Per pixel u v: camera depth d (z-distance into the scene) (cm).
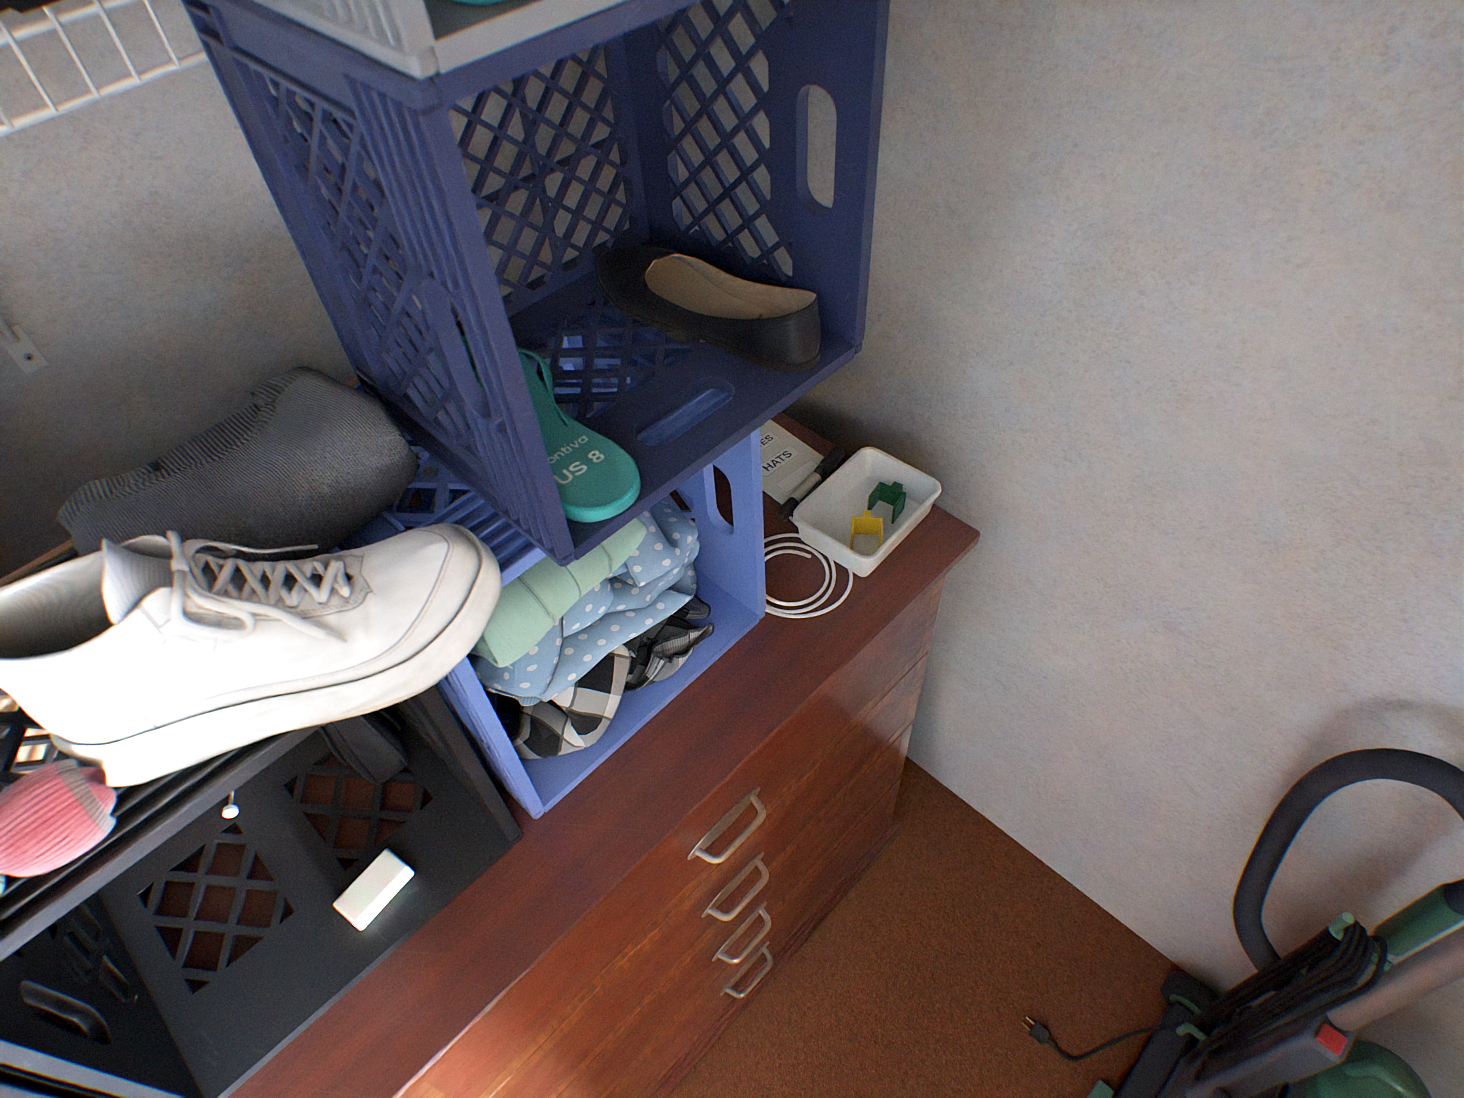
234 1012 74.5
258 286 95.3
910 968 159.0
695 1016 139.0
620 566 85.7
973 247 98.7
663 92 74.2
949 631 146.9
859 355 122.9
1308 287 76.0
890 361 119.2
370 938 77.9
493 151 70.3
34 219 77.8
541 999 87.9
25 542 91.5
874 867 171.0
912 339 113.8
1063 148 84.5
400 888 80.3
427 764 88.5
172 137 82.2
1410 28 61.0
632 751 89.7
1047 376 101.8
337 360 106.7
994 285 99.7
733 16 63.9
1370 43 63.1
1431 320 70.6
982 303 102.4
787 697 92.7
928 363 114.3
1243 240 77.6
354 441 62.8
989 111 87.7
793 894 143.4
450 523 66.1
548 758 88.3
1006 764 158.6
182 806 52.5
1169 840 136.9
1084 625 122.2
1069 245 90.1
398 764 84.7
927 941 161.8
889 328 115.6
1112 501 105.7
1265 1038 101.9
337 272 62.3
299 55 44.7
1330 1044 95.5
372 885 78.9
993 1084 146.7
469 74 38.6
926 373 115.6
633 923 95.6
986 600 134.8
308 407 67.4
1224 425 89.4
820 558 104.1
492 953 77.8
